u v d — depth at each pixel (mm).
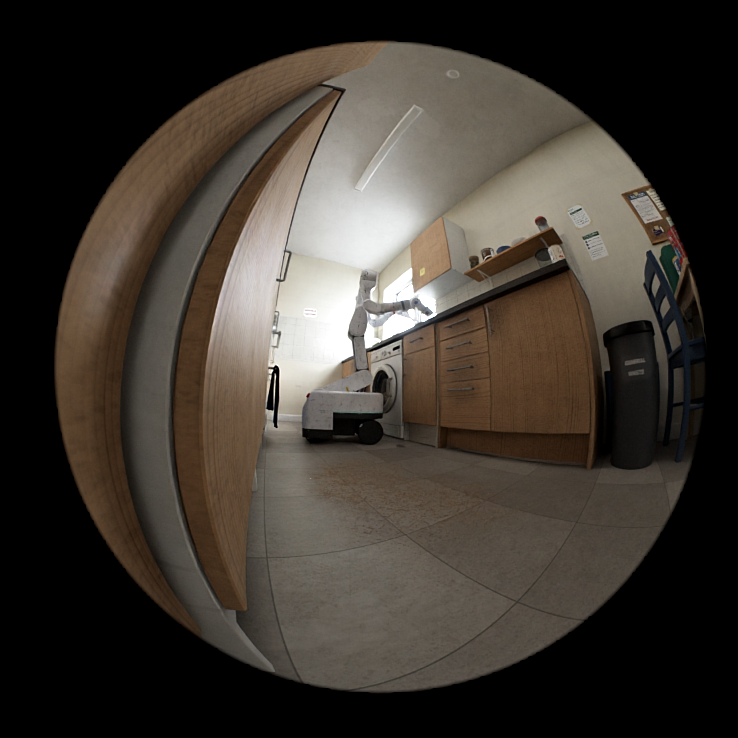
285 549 301
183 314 82
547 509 385
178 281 76
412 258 2291
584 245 892
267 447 1164
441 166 1546
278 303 2915
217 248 90
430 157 1450
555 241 1061
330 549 328
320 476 787
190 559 54
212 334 91
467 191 1831
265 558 256
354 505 552
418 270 2175
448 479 765
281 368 2841
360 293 1866
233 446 160
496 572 222
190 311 82
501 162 1306
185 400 77
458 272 1793
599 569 102
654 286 458
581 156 591
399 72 499
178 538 55
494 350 1076
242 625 86
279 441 1389
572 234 959
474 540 340
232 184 91
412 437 1703
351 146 1346
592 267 872
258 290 255
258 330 356
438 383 1469
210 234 87
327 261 3366
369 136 1233
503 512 439
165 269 72
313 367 3061
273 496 539
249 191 100
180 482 67
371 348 2363
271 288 509
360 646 99
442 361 1441
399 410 1799
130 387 58
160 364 70
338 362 3251
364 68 455
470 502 537
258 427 538
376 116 1002
